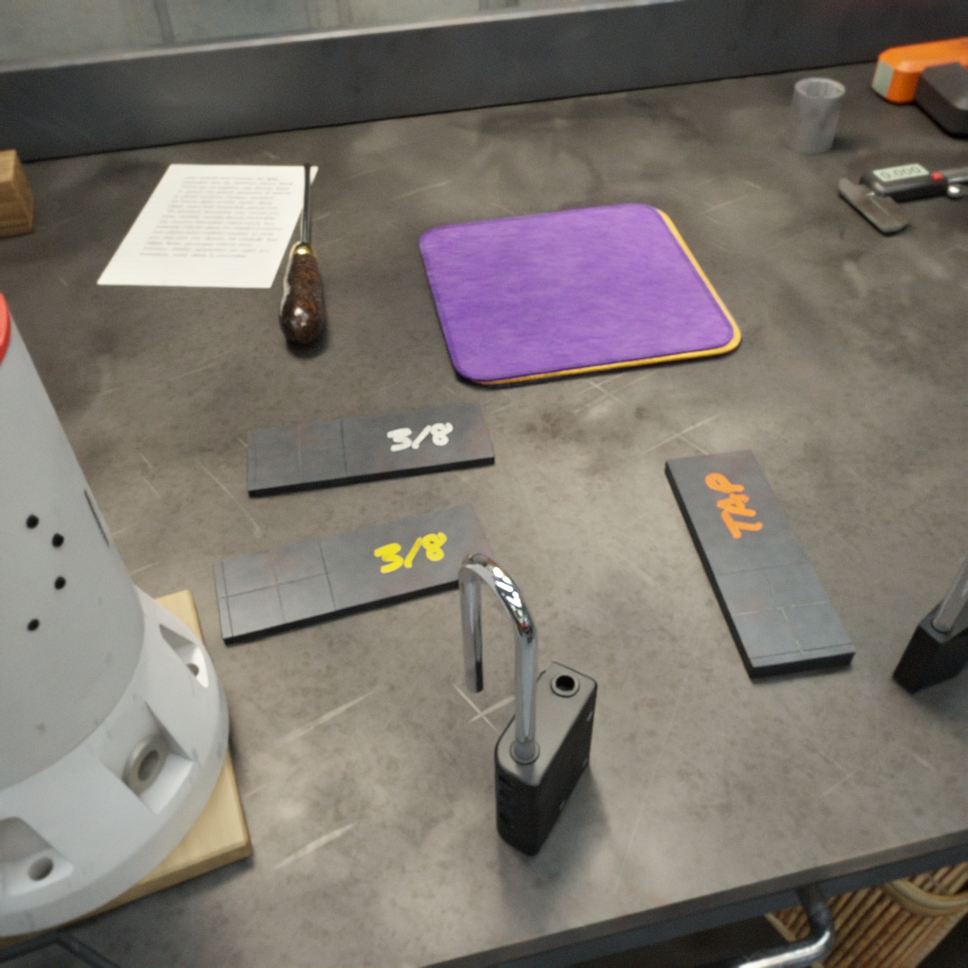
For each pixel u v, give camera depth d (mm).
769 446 554
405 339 632
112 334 642
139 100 802
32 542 281
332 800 405
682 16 858
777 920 1006
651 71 887
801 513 516
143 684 356
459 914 371
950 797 401
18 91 775
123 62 778
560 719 362
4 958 335
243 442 564
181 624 416
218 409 585
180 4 794
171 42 815
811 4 878
